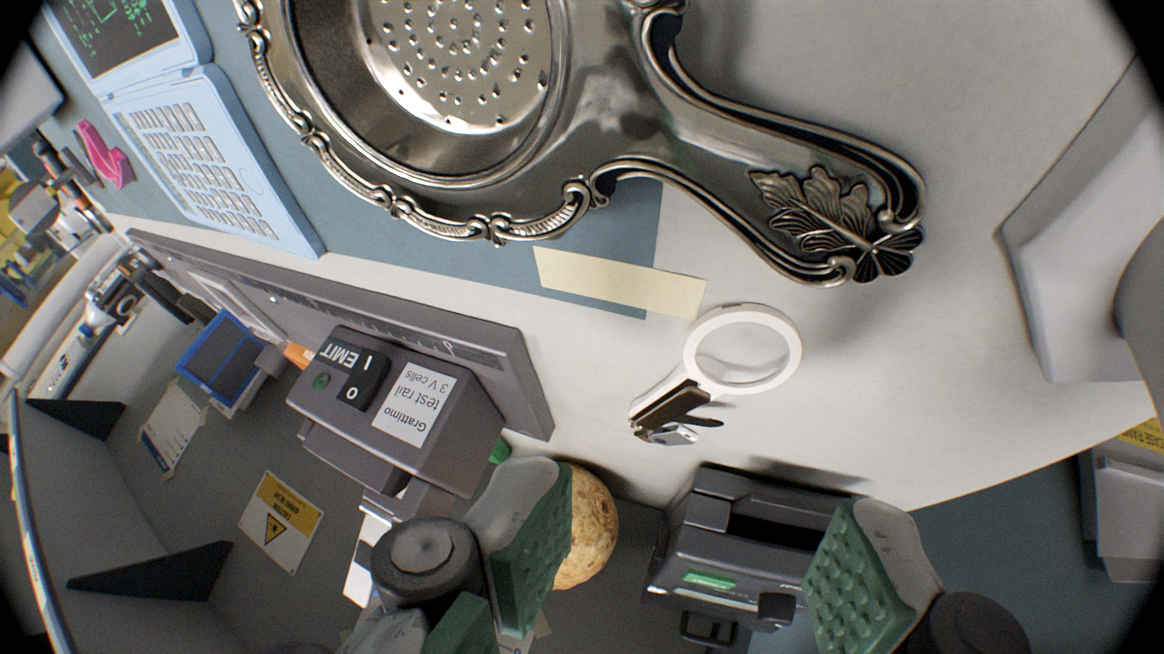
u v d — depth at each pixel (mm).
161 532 381
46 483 231
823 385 110
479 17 53
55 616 110
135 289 306
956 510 366
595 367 155
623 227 87
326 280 178
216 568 351
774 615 167
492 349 144
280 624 325
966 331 68
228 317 418
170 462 455
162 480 434
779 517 172
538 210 69
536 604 52
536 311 134
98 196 268
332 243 143
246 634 311
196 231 206
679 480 266
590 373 161
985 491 368
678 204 77
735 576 174
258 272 191
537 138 55
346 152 70
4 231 499
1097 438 65
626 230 88
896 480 149
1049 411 71
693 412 159
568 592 357
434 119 73
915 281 66
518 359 154
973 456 108
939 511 371
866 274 53
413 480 156
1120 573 190
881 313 77
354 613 342
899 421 109
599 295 112
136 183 175
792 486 202
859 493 179
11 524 253
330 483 440
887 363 89
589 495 280
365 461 155
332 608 344
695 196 54
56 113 123
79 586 163
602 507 283
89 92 93
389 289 162
